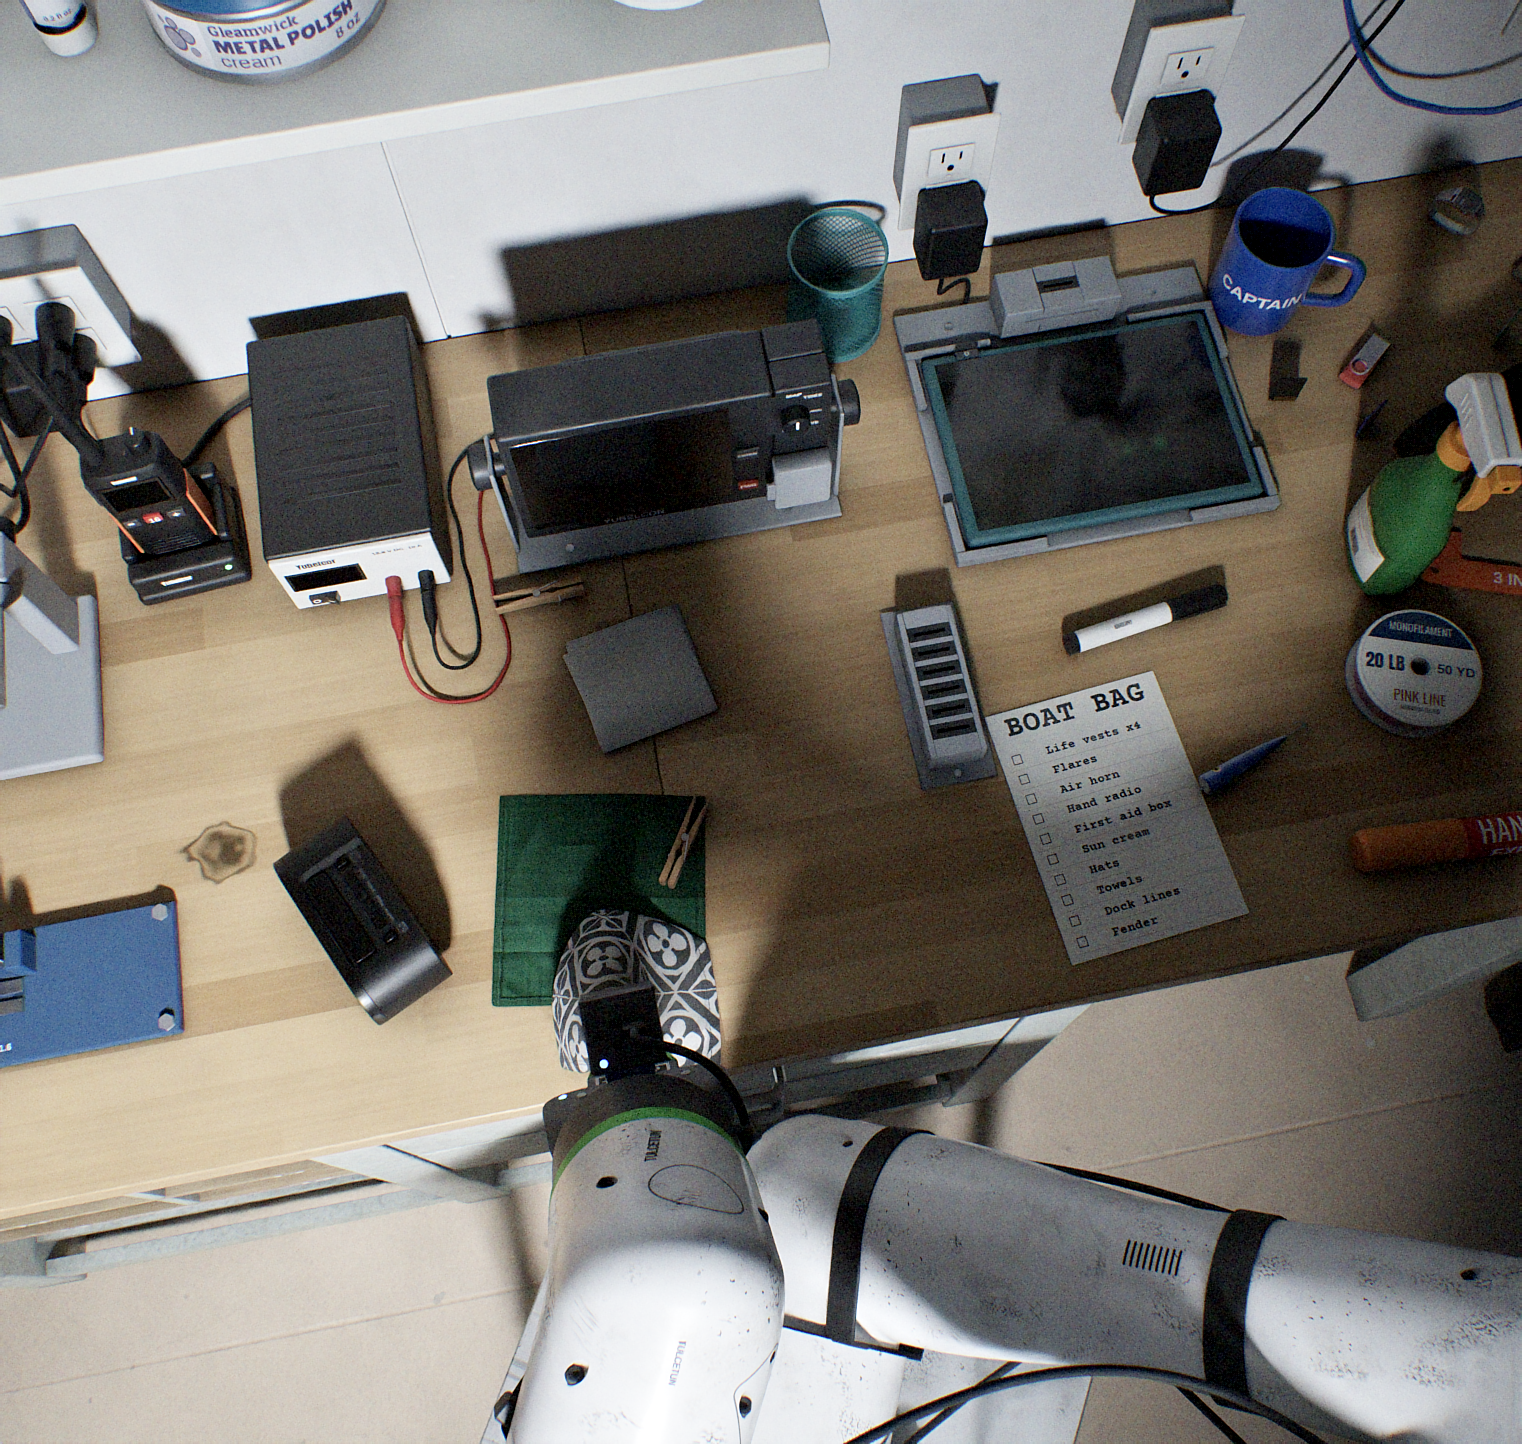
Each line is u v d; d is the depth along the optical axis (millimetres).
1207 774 1161
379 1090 1102
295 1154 1088
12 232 1106
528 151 1133
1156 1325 816
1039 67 1155
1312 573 1235
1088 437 1259
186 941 1140
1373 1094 1971
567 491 1141
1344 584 1232
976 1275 866
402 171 1127
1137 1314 822
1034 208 1314
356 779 1183
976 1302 866
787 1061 1128
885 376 1302
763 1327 633
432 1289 1900
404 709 1202
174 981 1120
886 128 1185
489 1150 1472
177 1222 1930
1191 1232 833
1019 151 1241
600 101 798
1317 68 1216
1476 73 1259
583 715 1199
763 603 1231
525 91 783
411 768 1186
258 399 1196
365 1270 1909
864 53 1108
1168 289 1323
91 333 1149
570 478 1125
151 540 1192
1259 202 1258
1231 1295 795
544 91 785
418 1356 1874
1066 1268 846
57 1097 1102
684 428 1091
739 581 1238
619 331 1320
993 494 1242
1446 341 1309
